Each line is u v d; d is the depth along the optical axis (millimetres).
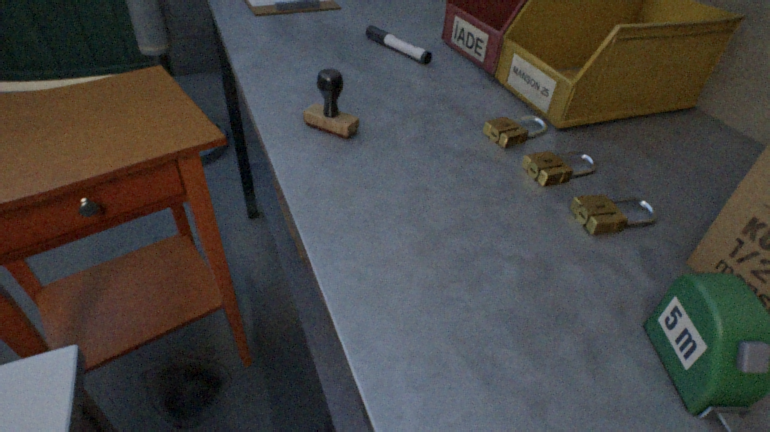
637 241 412
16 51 2148
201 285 1065
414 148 503
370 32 730
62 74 2235
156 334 958
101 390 1128
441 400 284
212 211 858
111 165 685
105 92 855
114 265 1090
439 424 273
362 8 857
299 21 779
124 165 688
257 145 2010
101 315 981
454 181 461
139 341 942
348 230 394
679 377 295
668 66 558
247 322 1315
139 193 763
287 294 1401
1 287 709
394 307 335
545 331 329
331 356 1006
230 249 1527
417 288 350
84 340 932
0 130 733
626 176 491
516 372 303
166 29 1629
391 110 566
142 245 1511
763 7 555
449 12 717
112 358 914
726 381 267
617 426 279
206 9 2313
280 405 1139
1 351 1193
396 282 353
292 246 1251
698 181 495
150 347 1231
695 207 458
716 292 277
